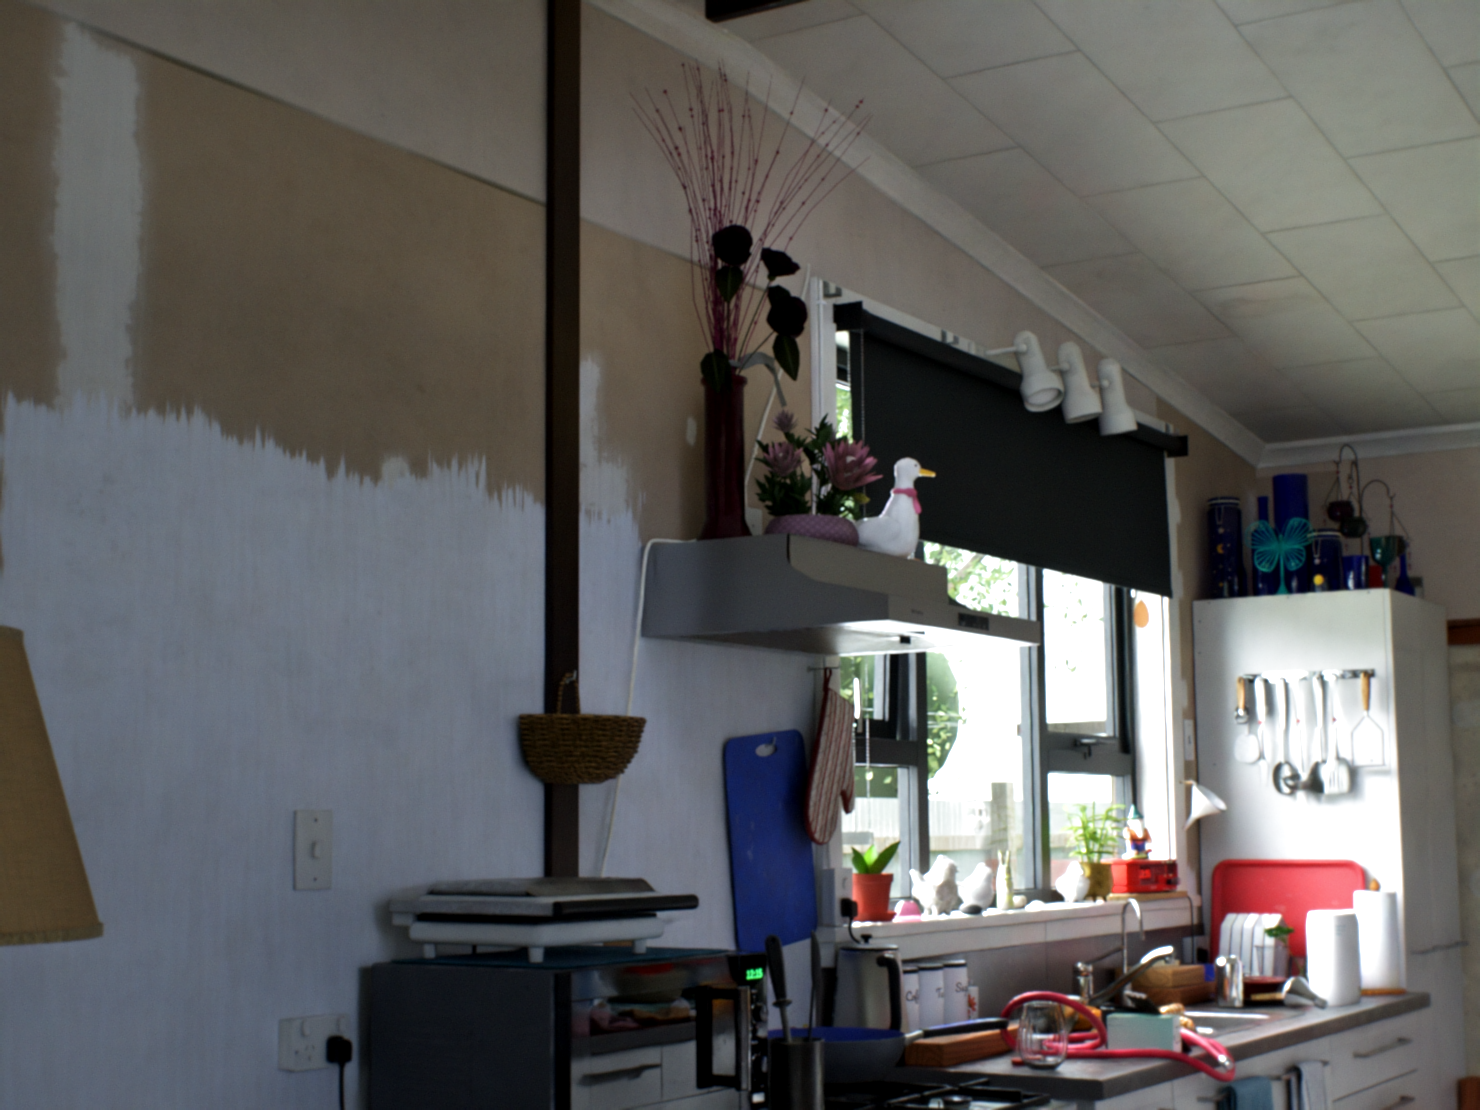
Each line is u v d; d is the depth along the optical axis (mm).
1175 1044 4152
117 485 2814
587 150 3773
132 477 2837
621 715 3738
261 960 2971
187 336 2938
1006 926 4879
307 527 3111
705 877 3924
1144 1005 4240
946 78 4263
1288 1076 4625
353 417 3211
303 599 3093
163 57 2936
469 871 3362
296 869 3031
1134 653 5964
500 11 3588
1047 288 5341
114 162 2848
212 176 2999
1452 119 4313
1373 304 5381
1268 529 6061
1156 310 5514
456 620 3379
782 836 4134
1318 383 6025
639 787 3768
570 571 3612
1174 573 5996
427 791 3292
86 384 2782
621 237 3843
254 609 3009
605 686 3704
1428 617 6162
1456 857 6240
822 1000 4221
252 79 3080
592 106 3796
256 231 3065
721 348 3876
